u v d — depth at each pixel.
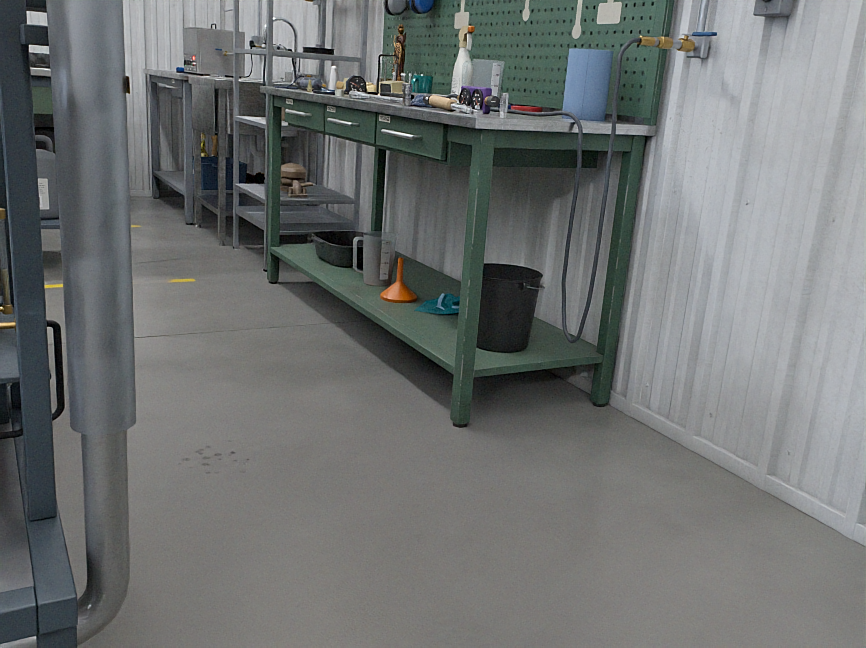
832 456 2.092
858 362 2.014
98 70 1.079
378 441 2.388
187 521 1.905
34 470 1.333
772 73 2.175
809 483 2.163
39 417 1.314
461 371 2.465
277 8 5.443
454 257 3.674
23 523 1.352
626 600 1.731
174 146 6.291
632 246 2.665
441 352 2.625
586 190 2.844
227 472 2.144
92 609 1.298
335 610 1.629
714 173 2.354
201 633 1.539
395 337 3.350
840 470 2.083
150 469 2.132
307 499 2.038
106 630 1.531
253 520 1.928
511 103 3.121
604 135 2.477
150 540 1.821
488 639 1.578
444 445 2.394
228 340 3.165
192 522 1.902
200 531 1.868
